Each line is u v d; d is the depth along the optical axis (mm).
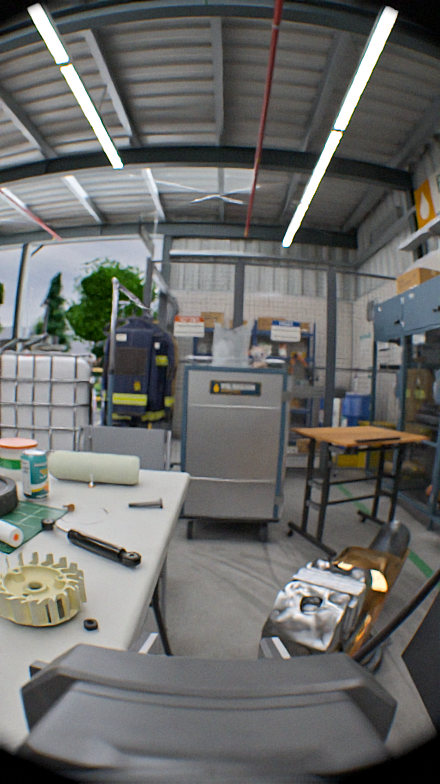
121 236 6173
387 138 3269
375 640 455
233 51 2233
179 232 6164
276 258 6081
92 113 2300
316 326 6019
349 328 5998
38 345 4958
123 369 2827
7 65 2043
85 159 3796
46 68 2245
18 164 4027
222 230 6135
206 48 2205
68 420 3171
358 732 51
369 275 3820
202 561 1978
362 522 2539
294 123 3351
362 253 5430
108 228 6209
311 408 5606
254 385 2182
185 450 2202
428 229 3011
